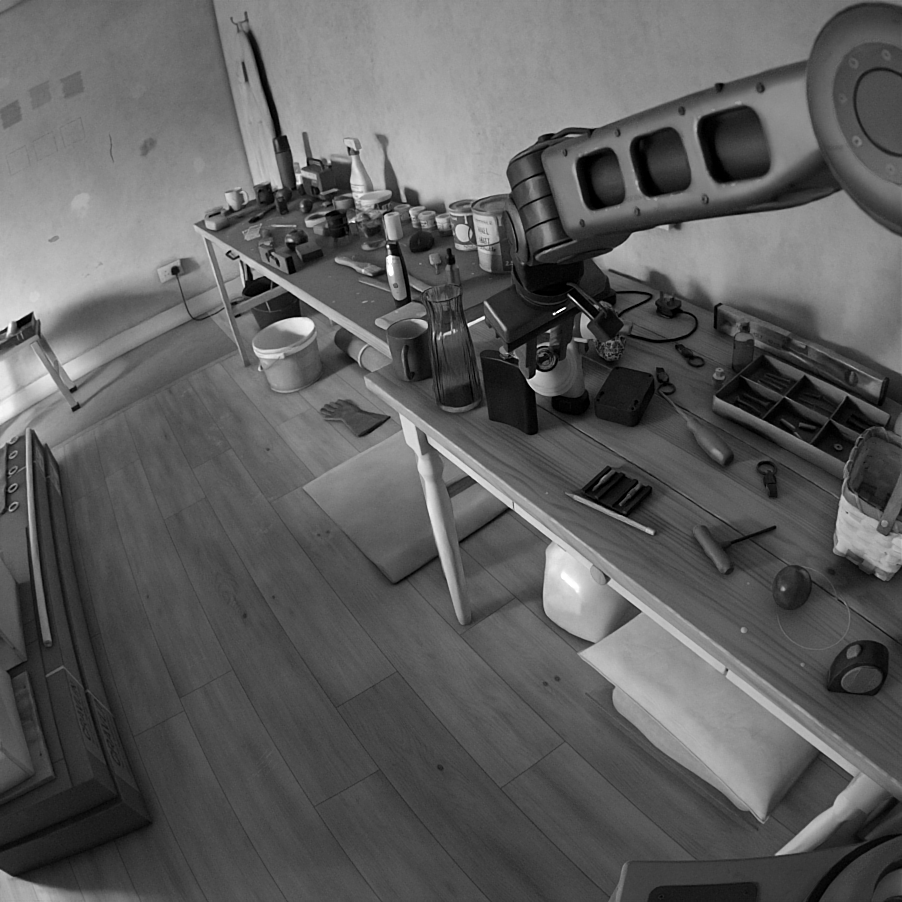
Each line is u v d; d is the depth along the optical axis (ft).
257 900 3.471
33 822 3.328
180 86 9.572
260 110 8.746
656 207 1.101
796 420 3.041
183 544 6.733
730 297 3.967
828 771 3.514
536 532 6.136
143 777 4.380
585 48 3.806
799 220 3.172
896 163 0.554
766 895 1.239
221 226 7.613
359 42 6.068
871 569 2.134
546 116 4.541
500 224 4.650
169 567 6.464
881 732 1.622
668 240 4.203
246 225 7.543
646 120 1.028
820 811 3.270
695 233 3.957
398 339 3.718
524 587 5.628
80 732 3.895
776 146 0.786
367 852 3.802
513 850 3.688
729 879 1.332
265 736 4.706
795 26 2.393
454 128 5.593
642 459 3.033
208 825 4.017
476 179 5.741
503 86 4.733
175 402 9.340
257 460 7.774
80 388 10.542
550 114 4.493
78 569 6.608
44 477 7.366
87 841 3.662
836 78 0.579
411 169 6.591
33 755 3.595
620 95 3.823
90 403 9.949
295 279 5.568
